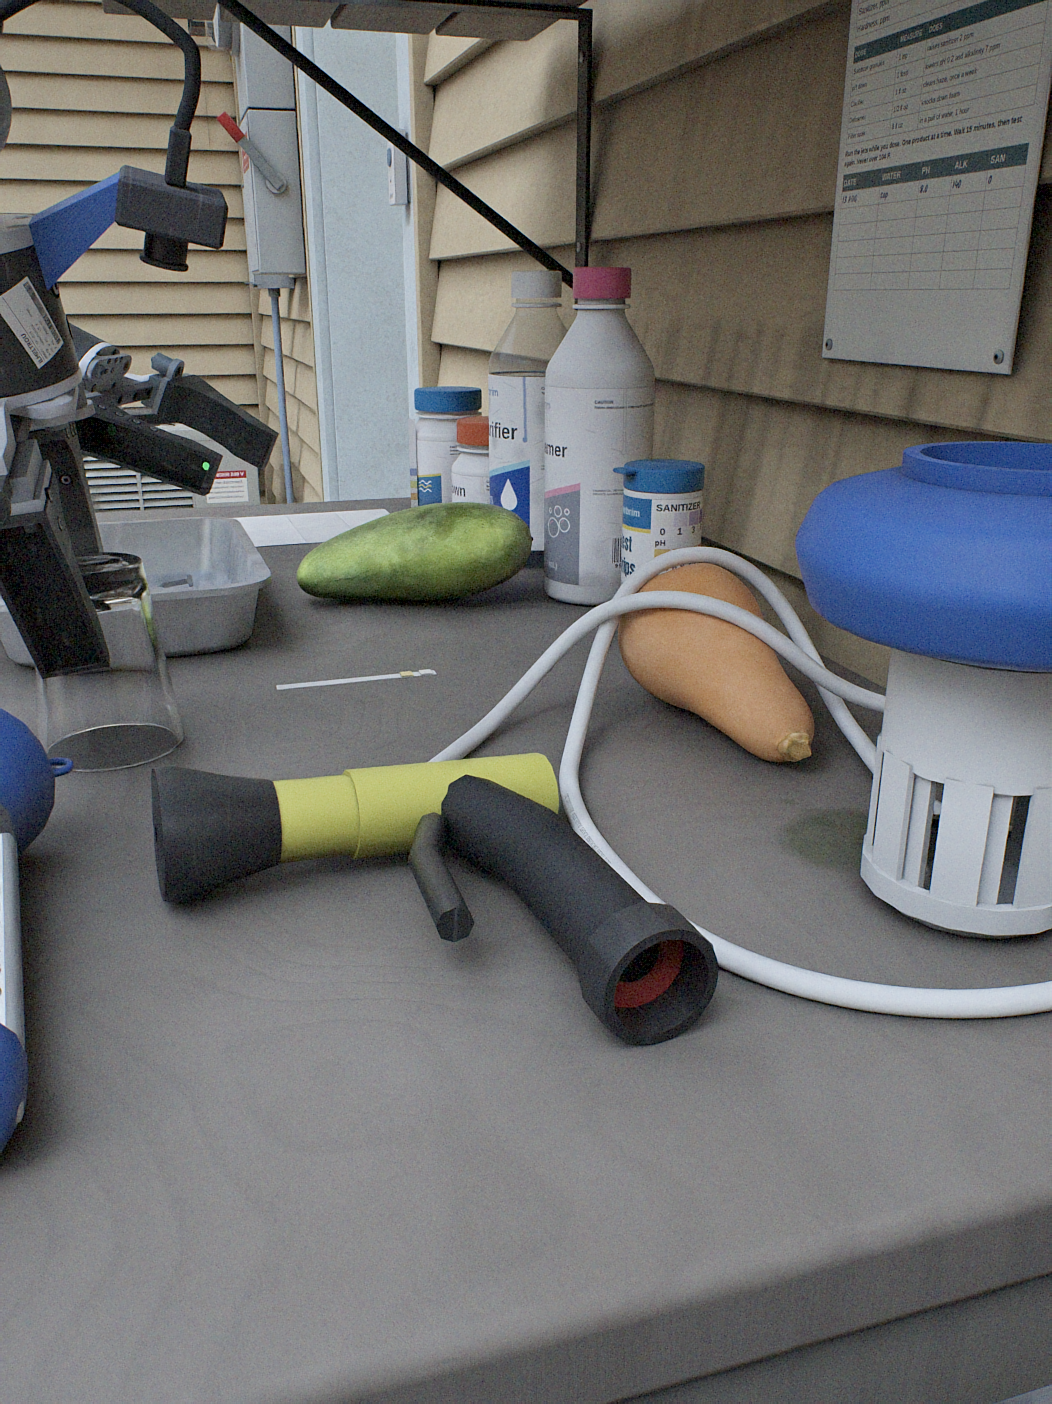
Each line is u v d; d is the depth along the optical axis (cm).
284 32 244.5
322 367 246.5
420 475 98.7
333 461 253.7
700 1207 24.0
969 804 32.2
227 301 388.3
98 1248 23.0
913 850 34.0
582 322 66.2
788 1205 24.0
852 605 30.3
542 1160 25.3
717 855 39.0
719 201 72.1
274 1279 22.2
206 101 367.2
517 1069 28.3
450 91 133.9
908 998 30.0
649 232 82.5
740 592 50.0
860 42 55.9
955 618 28.0
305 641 63.2
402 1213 23.8
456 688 55.6
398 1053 28.9
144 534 75.6
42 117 355.6
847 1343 26.0
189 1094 27.4
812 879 37.4
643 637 49.8
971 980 31.9
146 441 65.3
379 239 240.9
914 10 51.8
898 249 54.7
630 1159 25.3
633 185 85.2
